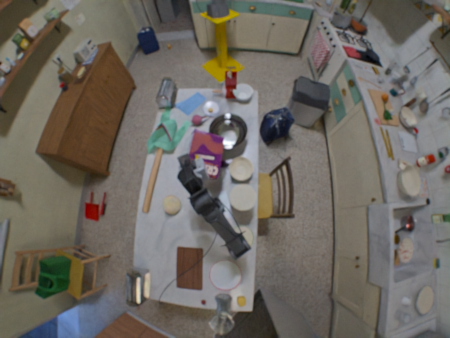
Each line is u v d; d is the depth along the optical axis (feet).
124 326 3.455
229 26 6.768
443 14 1.722
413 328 1.869
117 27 6.343
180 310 4.508
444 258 2.174
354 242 3.981
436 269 2.271
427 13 2.402
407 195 2.952
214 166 2.647
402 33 3.408
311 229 5.449
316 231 5.418
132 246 5.223
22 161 3.020
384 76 4.222
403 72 3.725
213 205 1.756
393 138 3.451
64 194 4.630
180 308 4.535
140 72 7.932
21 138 2.961
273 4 5.610
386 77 4.214
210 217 1.760
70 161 4.211
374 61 4.383
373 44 4.771
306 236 5.374
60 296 3.580
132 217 5.577
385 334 1.929
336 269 4.507
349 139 4.764
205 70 7.814
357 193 4.210
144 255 2.918
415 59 3.177
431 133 2.965
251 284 2.766
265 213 4.258
